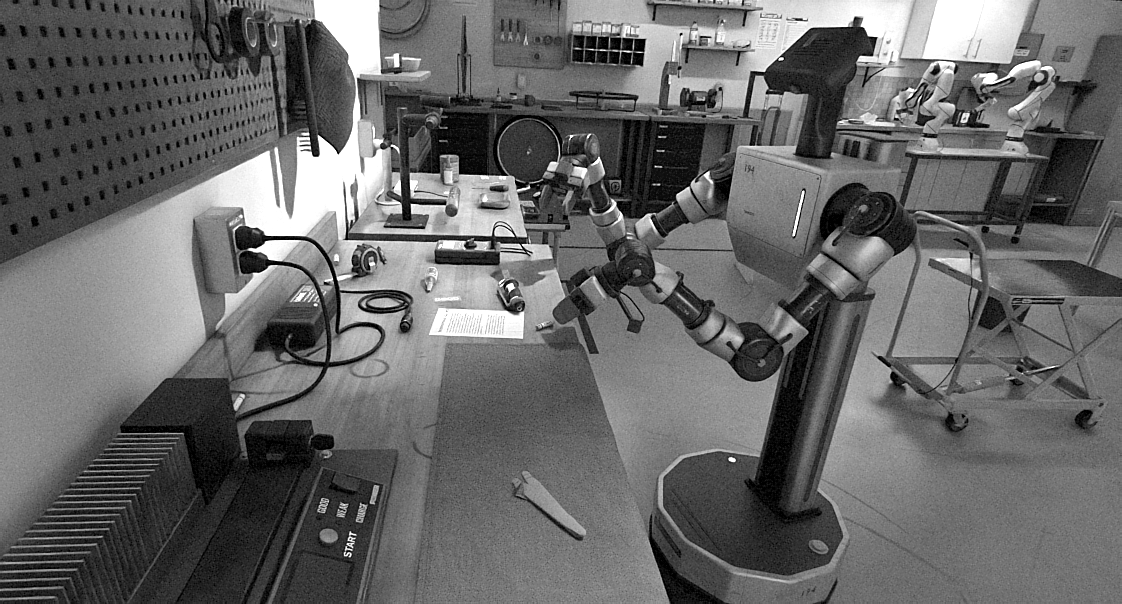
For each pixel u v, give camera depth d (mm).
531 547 660
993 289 2362
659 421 2514
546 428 869
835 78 1117
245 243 894
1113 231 6111
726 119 5276
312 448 755
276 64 1133
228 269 887
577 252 4566
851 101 5955
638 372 2893
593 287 1094
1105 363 3252
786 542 1559
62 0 559
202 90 837
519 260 1553
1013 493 2200
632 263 1074
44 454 567
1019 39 5773
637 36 5402
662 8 5455
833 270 1110
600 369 2900
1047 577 1838
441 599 592
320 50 1190
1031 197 5280
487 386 968
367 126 1956
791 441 1583
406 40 5356
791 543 1557
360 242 1620
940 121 5043
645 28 5508
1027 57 5849
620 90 5704
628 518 705
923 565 1857
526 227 2912
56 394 582
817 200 1166
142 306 728
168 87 747
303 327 1041
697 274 4246
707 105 5697
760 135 5582
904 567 1846
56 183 553
